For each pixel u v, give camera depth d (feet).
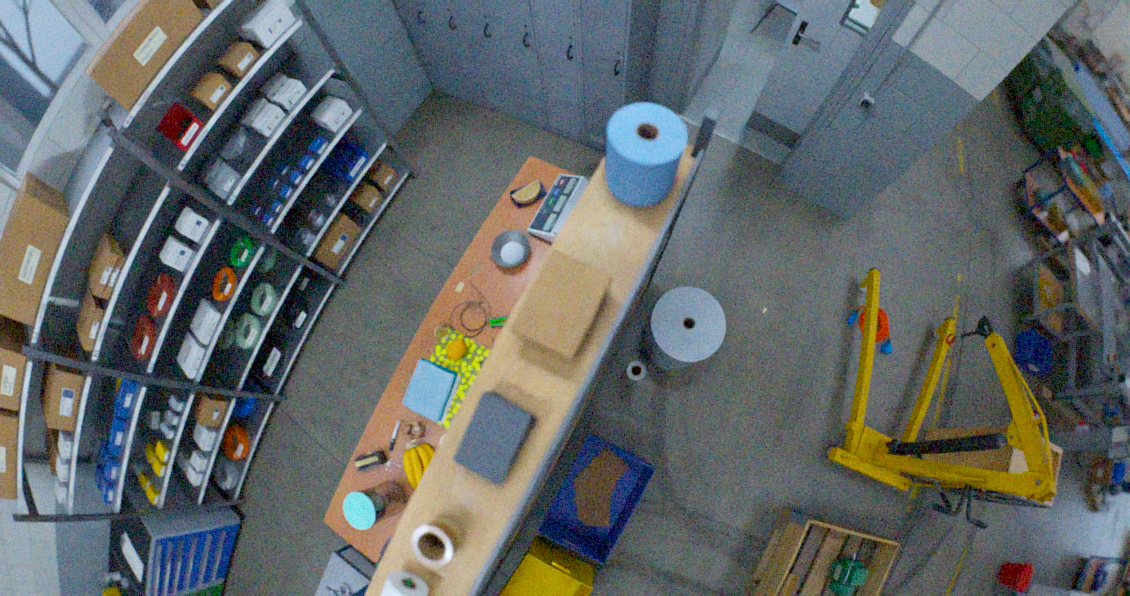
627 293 3.547
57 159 1.871
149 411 4.414
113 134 2.235
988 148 10.169
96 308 2.666
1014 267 8.712
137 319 3.972
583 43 6.354
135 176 3.509
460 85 9.275
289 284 6.662
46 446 1.876
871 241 8.833
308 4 5.216
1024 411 3.478
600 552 6.367
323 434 7.387
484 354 5.123
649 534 6.951
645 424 7.611
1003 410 7.404
